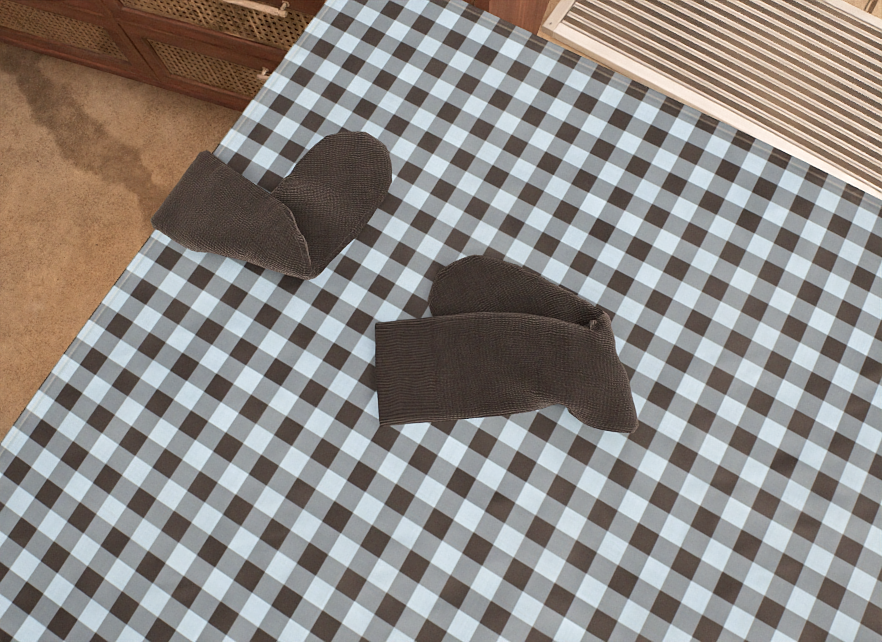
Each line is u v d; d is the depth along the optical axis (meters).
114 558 0.495
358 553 0.491
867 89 1.496
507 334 0.508
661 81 1.515
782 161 0.569
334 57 0.612
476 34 0.614
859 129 1.468
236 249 0.535
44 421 0.526
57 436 0.522
